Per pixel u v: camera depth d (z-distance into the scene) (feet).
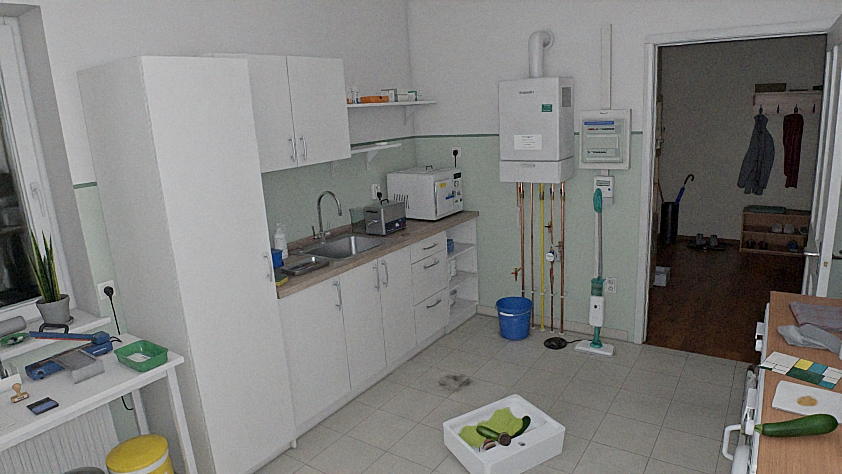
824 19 8.919
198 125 7.063
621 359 11.617
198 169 7.129
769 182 18.589
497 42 12.582
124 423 8.468
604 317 11.899
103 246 7.981
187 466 7.412
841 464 3.737
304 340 9.223
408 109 13.968
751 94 18.269
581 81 11.679
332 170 11.982
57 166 7.719
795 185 17.984
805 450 3.937
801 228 18.151
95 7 7.526
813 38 16.813
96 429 7.765
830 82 7.924
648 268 11.944
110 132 7.181
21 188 7.728
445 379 11.282
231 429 7.952
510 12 12.220
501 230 13.737
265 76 8.971
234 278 7.777
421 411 10.130
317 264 9.600
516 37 12.285
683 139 19.925
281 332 8.624
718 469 7.914
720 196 19.643
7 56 7.325
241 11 9.639
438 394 10.703
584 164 11.883
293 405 9.130
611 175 11.794
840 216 9.479
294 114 9.590
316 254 11.172
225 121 7.403
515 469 8.112
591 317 11.911
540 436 8.420
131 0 7.954
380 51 13.048
